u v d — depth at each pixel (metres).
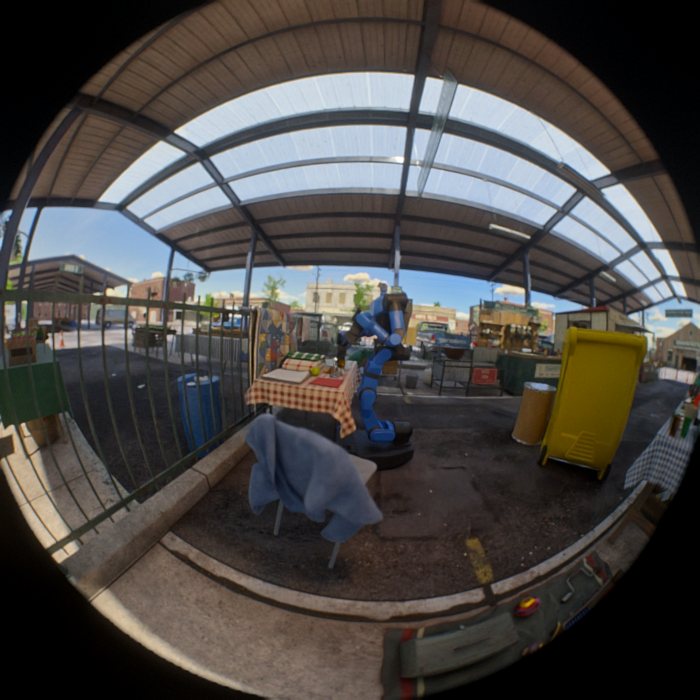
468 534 0.712
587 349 0.901
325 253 8.830
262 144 3.333
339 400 1.209
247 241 7.659
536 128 1.319
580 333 0.907
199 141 2.650
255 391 1.279
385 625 0.253
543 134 1.344
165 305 0.799
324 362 2.020
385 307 1.362
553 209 3.304
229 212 5.878
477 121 2.002
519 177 2.978
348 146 3.515
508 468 1.251
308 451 0.573
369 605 0.371
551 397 1.447
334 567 0.597
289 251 8.561
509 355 3.254
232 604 0.268
